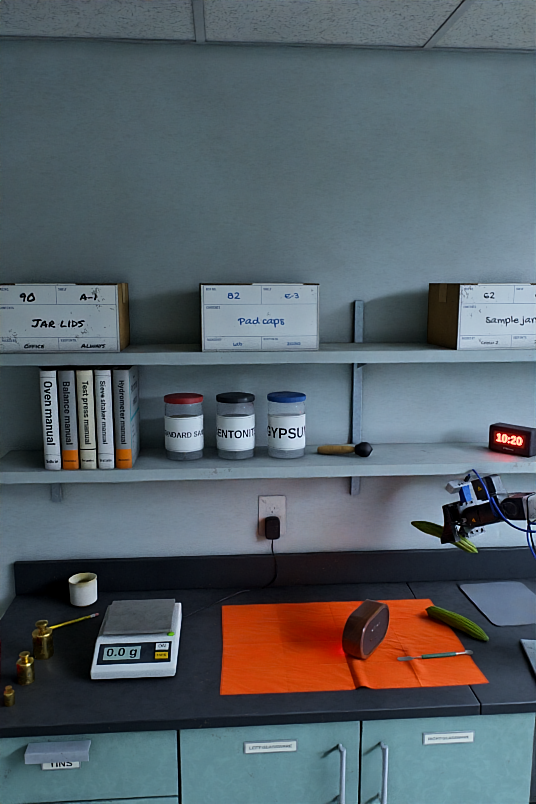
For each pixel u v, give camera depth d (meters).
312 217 1.929
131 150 1.863
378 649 1.730
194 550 2.070
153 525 2.047
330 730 1.509
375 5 1.579
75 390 1.737
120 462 1.765
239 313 1.728
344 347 1.844
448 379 2.039
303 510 2.074
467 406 2.058
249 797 1.522
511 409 2.070
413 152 1.920
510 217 1.971
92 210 1.881
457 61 1.887
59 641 1.770
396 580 2.113
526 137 1.936
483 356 1.775
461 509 1.834
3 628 1.836
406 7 1.591
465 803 1.566
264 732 1.497
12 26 1.712
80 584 1.926
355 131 1.898
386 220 1.946
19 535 2.021
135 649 1.636
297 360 1.740
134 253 1.909
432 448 1.979
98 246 1.899
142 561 2.040
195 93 1.850
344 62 1.866
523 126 1.931
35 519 2.016
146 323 1.944
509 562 2.131
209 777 1.506
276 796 1.526
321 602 1.980
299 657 1.694
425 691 1.556
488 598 2.001
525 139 1.937
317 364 2.002
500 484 1.763
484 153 1.935
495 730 1.540
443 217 1.957
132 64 1.826
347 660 1.679
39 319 1.696
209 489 2.041
